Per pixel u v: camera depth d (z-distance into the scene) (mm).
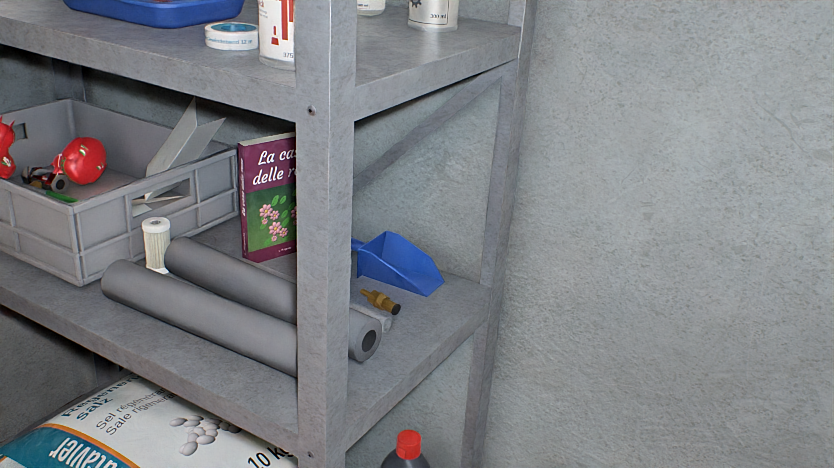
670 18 864
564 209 1013
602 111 942
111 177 1344
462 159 1068
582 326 1057
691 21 854
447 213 1112
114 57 750
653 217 953
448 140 1070
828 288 872
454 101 1028
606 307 1028
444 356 982
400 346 952
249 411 828
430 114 1072
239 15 904
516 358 1134
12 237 1077
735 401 977
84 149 1282
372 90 679
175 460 1237
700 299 956
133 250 1086
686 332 980
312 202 674
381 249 1138
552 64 955
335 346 741
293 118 656
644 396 1043
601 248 1003
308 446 791
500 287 1081
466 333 1024
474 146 1051
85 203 988
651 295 988
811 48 801
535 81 974
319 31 608
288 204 1117
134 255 1088
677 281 964
